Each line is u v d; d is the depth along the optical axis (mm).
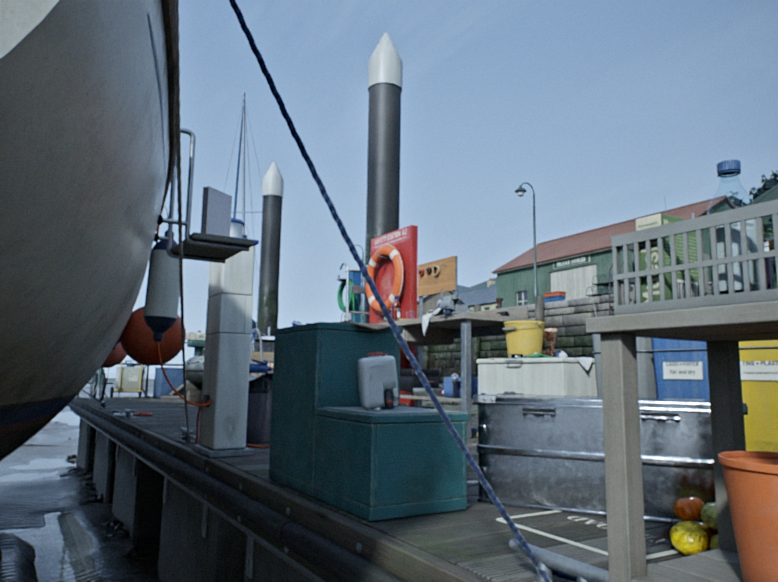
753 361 2666
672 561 1100
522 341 3962
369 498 1742
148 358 3244
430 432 1867
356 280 6709
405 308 5780
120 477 5816
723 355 1219
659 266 1028
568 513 1883
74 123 891
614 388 1051
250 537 2667
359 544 1625
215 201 2157
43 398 1952
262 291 11824
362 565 1559
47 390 1883
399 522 1731
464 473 1917
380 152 7092
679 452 1794
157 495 5155
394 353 2300
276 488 2221
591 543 1547
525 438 1989
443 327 4955
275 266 11937
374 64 7275
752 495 924
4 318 1141
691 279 1078
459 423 1928
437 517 1800
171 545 3905
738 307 865
